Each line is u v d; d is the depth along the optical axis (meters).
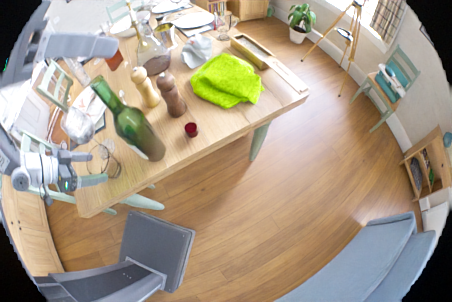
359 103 1.470
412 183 0.970
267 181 1.202
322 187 1.164
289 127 1.359
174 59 0.635
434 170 0.646
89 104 0.542
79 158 0.357
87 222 1.066
